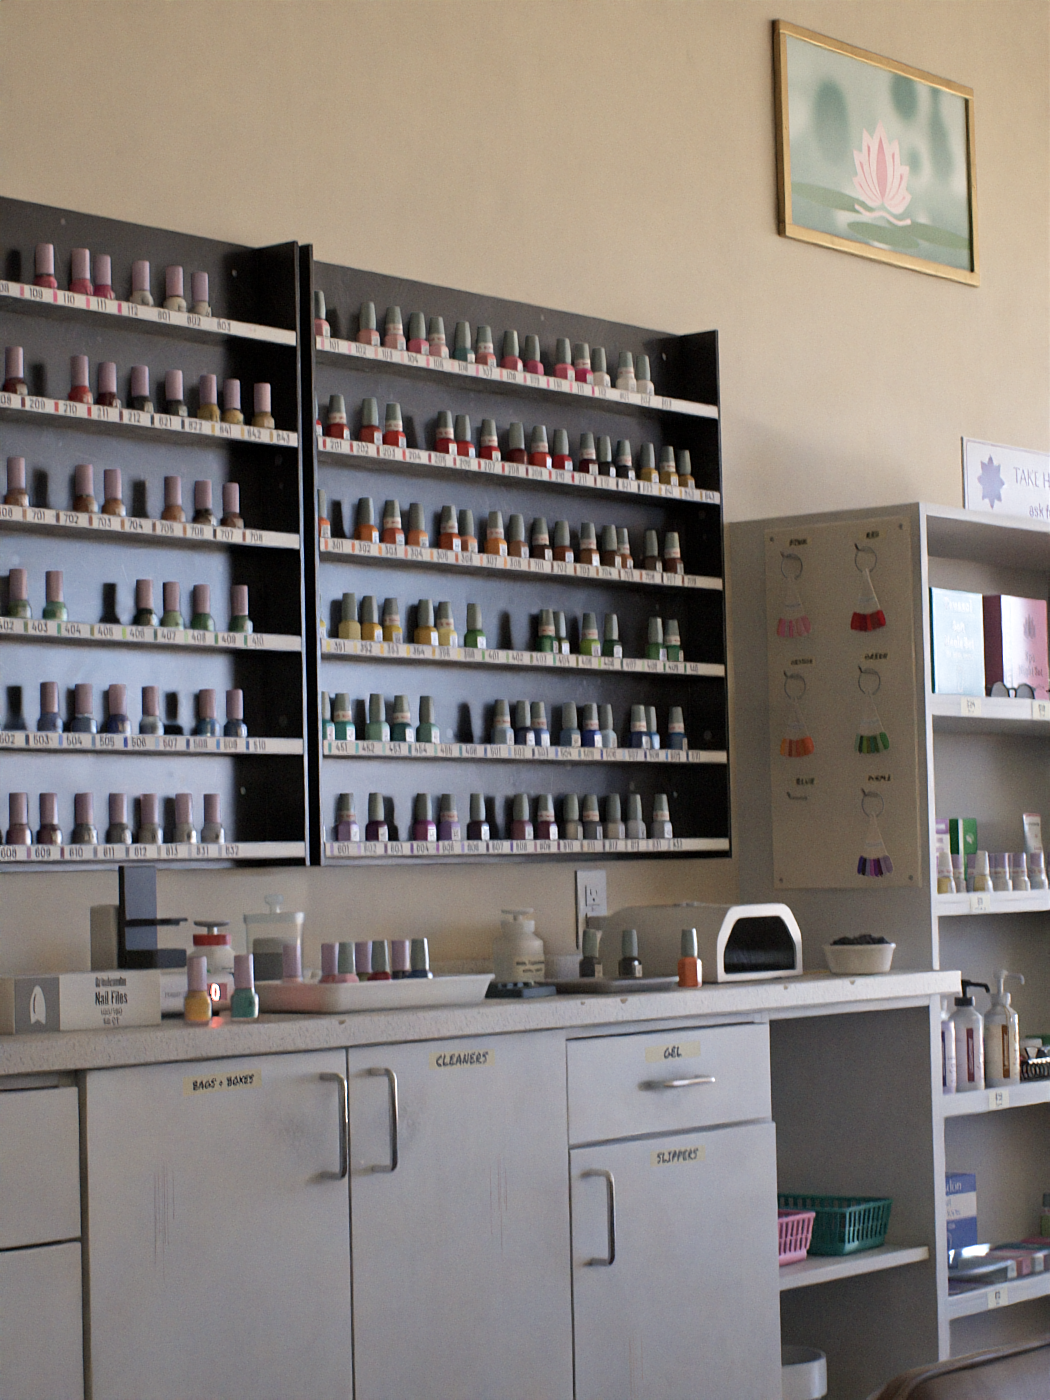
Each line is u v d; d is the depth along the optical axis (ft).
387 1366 11.357
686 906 13.806
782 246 16.325
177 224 12.779
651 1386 12.611
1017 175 18.357
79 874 12.162
